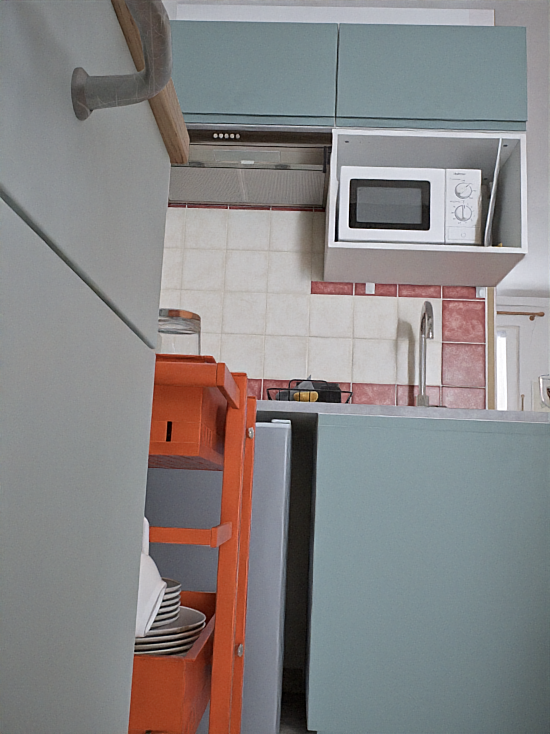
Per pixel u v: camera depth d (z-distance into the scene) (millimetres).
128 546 436
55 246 292
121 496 414
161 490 1884
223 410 940
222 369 671
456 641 1868
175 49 2468
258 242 2758
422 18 2899
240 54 2456
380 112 2401
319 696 1858
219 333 2705
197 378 671
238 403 832
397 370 2655
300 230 2760
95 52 331
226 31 2472
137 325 437
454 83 2409
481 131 2403
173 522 1869
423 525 1920
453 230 2349
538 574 1888
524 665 1852
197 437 725
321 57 2443
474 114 2388
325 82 2427
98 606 374
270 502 1868
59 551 308
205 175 2529
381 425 1985
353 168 2401
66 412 310
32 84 258
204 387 744
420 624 1878
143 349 456
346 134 2419
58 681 313
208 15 2936
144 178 440
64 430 308
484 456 1944
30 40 254
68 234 303
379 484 1942
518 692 1842
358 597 1895
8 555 253
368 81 2421
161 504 1878
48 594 296
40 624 288
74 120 305
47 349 284
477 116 2386
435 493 1933
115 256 380
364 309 2698
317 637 1882
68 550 320
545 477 1929
